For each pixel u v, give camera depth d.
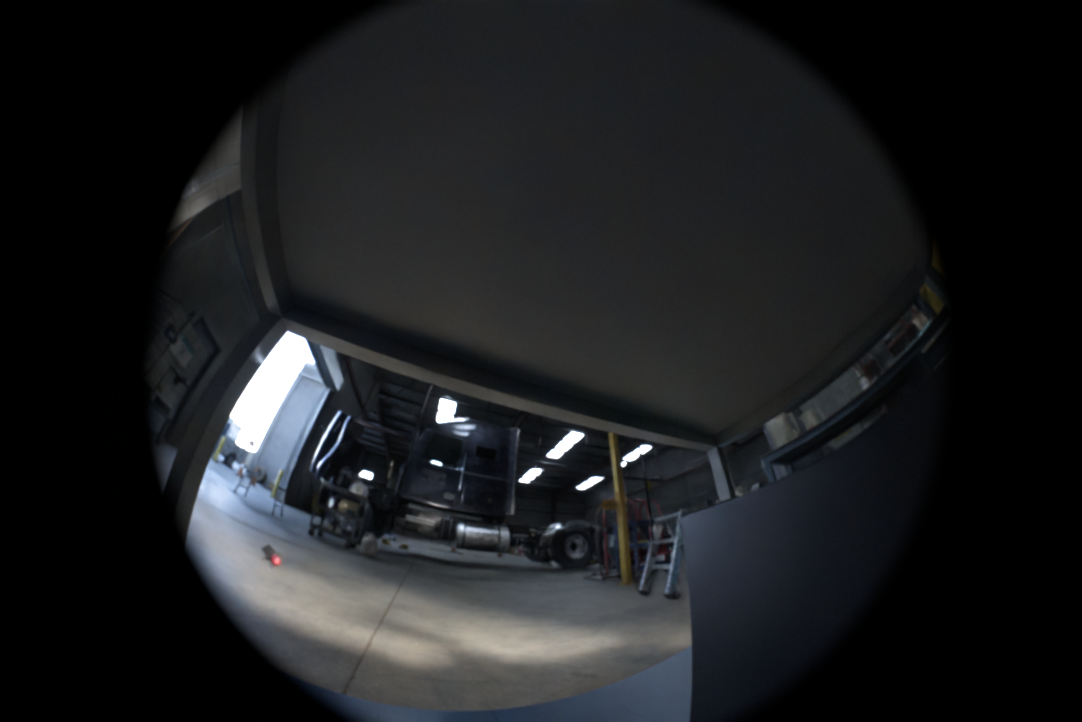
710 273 0.338
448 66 0.133
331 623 0.418
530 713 0.133
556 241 0.318
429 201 0.265
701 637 0.108
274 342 0.324
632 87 0.157
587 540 5.160
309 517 4.247
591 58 0.134
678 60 0.118
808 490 0.101
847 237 0.220
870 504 0.055
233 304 2.213
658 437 0.680
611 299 0.390
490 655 0.581
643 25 0.090
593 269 0.350
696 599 0.135
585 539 5.171
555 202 0.276
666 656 0.488
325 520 5.612
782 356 0.476
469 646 0.636
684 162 0.219
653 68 0.134
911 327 0.613
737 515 0.144
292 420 9.658
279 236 0.244
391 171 0.224
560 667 0.514
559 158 0.232
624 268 0.346
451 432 5.507
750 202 0.239
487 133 0.206
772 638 0.063
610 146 0.217
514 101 0.177
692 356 0.487
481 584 2.273
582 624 1.022
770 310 0.378
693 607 0.132
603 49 0.124
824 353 0.458
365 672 0.242
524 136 0.211
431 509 5.026
